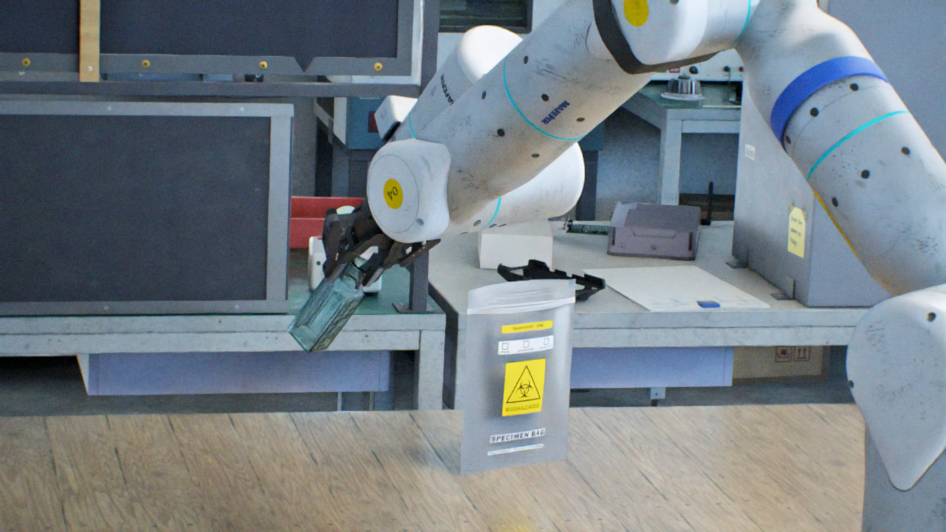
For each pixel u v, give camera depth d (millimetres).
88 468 2990
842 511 2957
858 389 2099
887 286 2196
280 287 4055
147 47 3940
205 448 3089
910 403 2067
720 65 6721
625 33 2244
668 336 4211
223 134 3985
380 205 2530
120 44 3929
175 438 3124
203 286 4031
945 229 2155
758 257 4492
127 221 3983
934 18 4198
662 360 4464
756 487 3033
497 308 2994
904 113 2207
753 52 2254
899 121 2194
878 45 4188
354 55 4009
